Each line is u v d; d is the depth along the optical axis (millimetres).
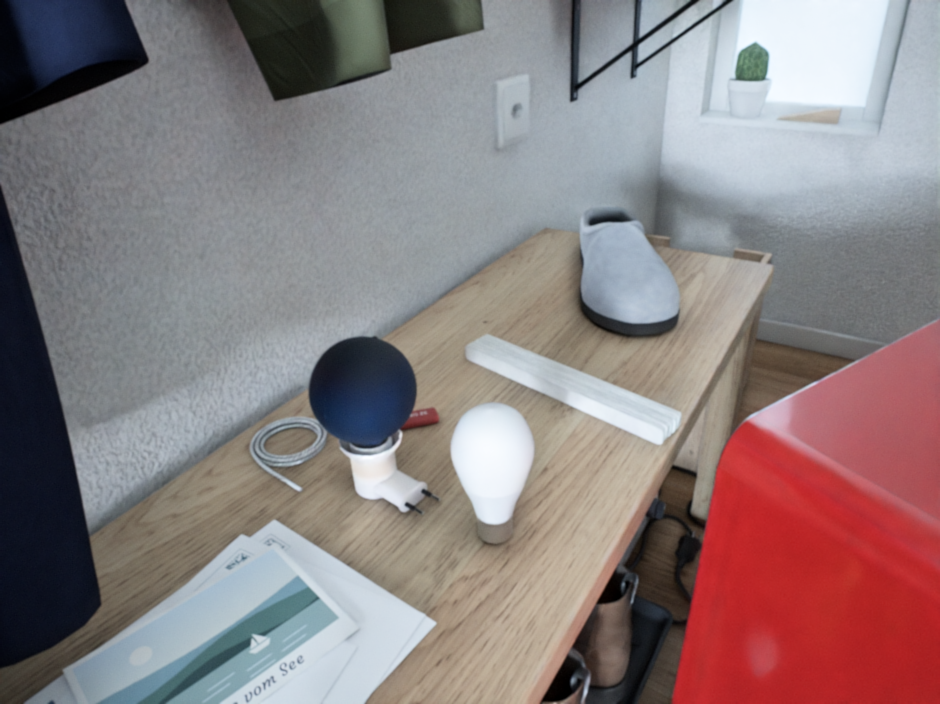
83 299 478
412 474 552
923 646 413
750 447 505
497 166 935
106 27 259
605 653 776
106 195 475
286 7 458
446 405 638
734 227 1550
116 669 397
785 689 532
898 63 1245
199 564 474
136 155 487
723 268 894
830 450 482
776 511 487
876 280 1436
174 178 518
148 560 479
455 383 671
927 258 1364
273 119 586
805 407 530
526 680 387
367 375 459
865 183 1365
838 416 517
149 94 484
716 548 555
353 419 460
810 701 512
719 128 1471
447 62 780
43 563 299
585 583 447
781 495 480
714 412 1006
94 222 472
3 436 269
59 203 448
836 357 1539
